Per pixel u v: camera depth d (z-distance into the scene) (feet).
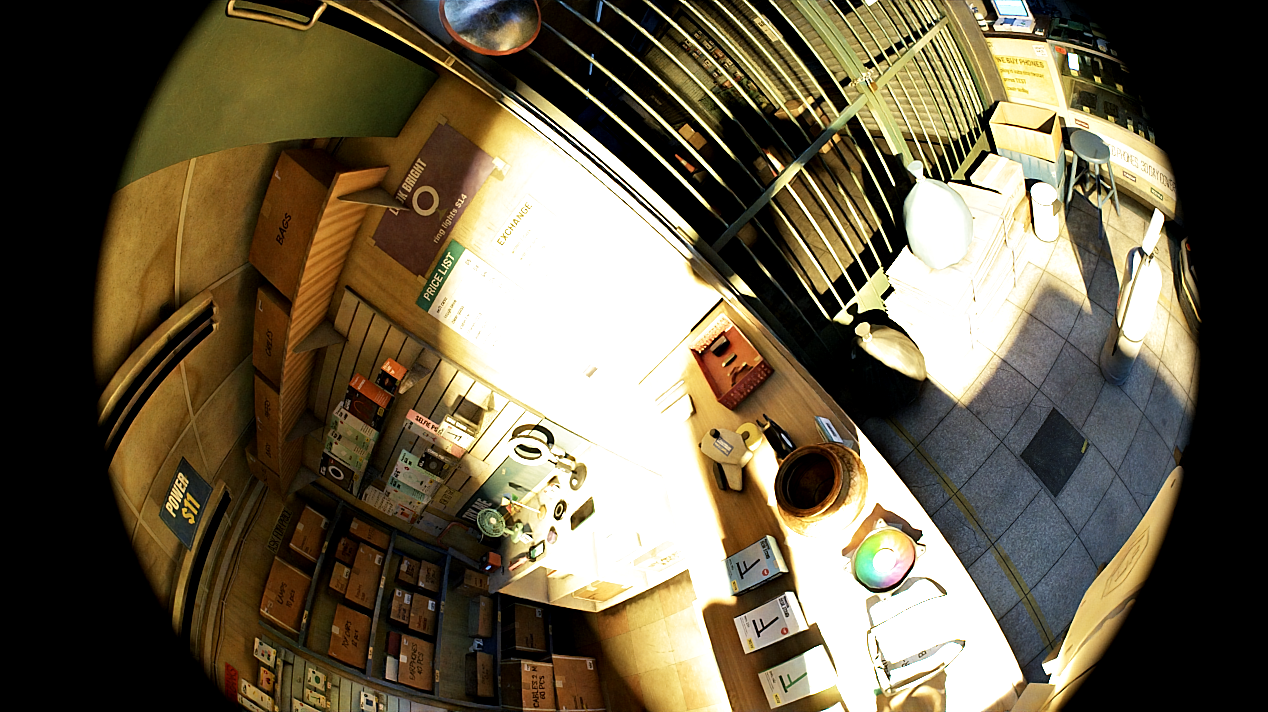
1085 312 2.015
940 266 3.355
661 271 4.039
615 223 3.664
